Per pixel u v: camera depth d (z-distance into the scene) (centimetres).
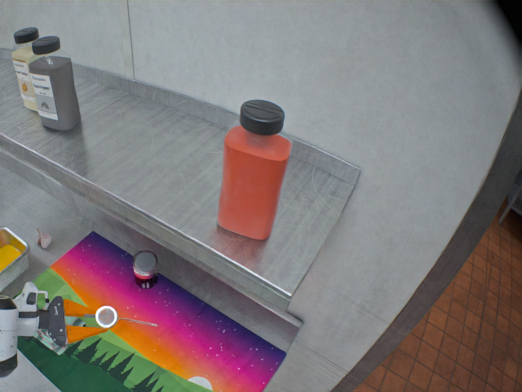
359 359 88.9
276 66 60.9
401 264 64.6
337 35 48.9
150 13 71.4
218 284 110.6
